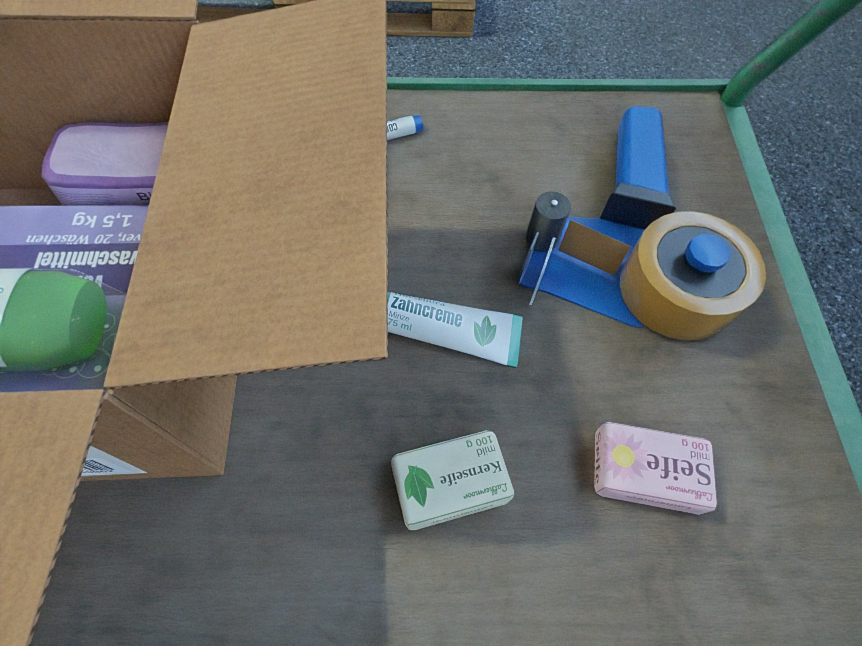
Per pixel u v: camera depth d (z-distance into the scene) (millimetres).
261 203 318
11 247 443
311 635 392
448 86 648
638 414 471
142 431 328
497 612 400
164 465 404
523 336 503
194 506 431
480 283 529
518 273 535
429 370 486
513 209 571
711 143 617
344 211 304
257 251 302
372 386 478
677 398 478
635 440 430
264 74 371
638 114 575
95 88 461
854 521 434
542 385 481
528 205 574
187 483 439
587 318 513
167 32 419
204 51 394
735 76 634
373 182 310
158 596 402
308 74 362
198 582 406
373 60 357
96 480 439
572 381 484
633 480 416
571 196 580
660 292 462
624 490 414
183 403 367
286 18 394
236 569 411
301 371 484
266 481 440
